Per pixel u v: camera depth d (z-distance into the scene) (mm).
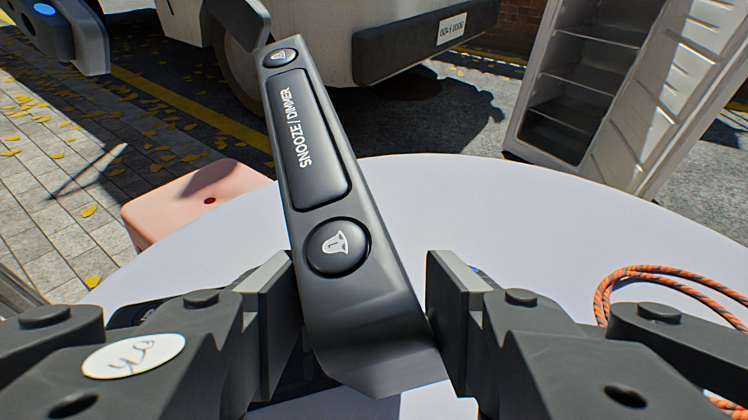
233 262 288
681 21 902
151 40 3207
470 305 60
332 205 86
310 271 75
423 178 394
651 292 276
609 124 1203
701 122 797
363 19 1303
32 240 1187
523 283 279
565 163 1509
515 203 362
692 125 815
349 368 69
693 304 268
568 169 1499
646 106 992
